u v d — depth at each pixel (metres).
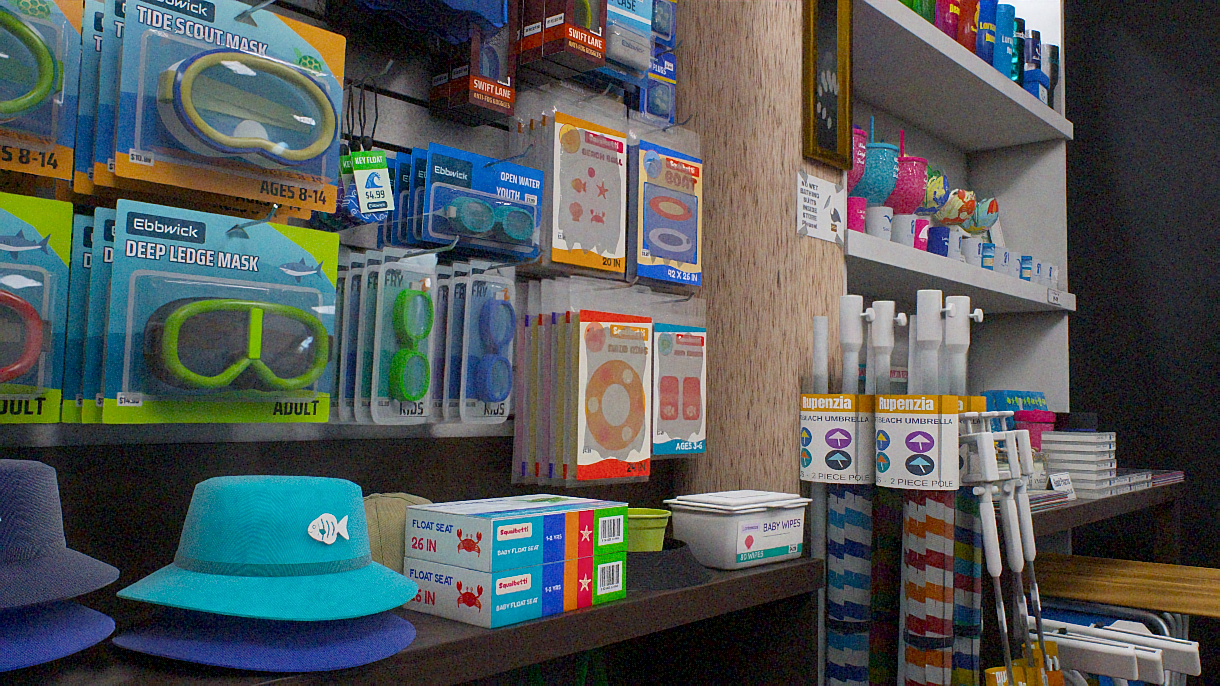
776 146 1.675
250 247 1.015
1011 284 2.332
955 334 1.533
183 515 1.112
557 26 1.371
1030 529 1.550
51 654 0.717
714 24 1.783
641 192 1.594
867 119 2.429
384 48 1.353
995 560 1.407
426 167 1.306
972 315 1.531
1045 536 2.686
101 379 0.958
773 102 1.685
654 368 1.579
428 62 1.409
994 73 2.292
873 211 1.865
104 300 0.960
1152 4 2.854
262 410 1.027
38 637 0.727
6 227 0.896
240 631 0.860
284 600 0.849
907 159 2.022
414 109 1.388
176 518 1.106
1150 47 2.851
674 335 1.621
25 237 0.908
